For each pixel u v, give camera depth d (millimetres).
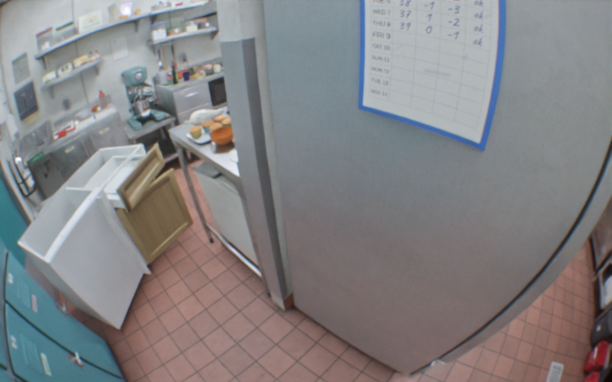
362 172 505
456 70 271
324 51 432
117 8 1787
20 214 1064
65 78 1657
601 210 140
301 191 681
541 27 153
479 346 854
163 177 1480
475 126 285
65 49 1515
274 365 991
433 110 325
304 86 507
